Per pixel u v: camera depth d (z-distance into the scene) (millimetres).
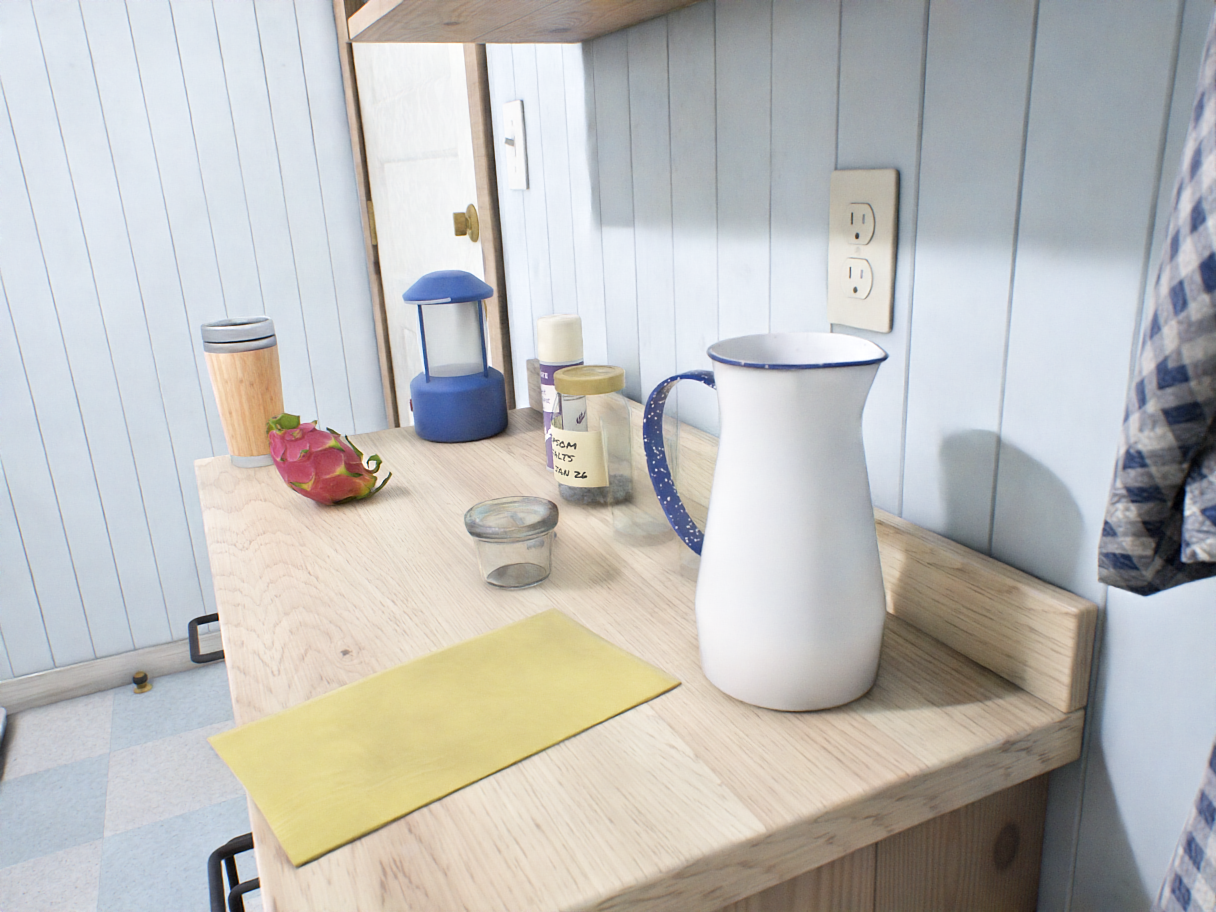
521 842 482
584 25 913
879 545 694
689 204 897
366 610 748
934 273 627
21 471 2101
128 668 2300
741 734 562
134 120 2022
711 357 557
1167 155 473
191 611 2338
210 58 2052
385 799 516
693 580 770
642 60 931
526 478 1046
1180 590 507
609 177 1042
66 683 2248
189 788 1903
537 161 1226
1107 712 563
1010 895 623
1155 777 542
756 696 583
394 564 834
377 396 2398
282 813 509
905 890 574
